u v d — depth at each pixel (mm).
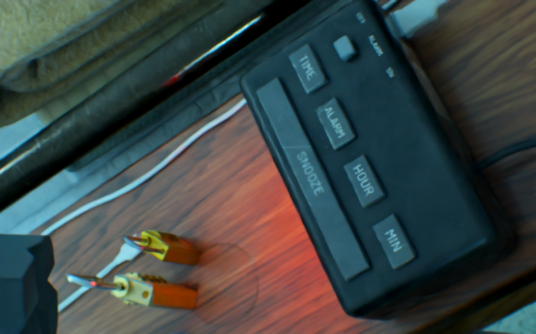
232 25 628
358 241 515
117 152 898
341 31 542
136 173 662
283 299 599
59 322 670
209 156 639
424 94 521
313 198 529
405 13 564
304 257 598
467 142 564
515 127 554
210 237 629
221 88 870
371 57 531
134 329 643
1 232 941
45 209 937
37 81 771
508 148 531
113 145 886
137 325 642
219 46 634
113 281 656
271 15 624
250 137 628
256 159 624
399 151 515
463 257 496
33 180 688
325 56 544
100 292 659
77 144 672
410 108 517
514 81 558
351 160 527
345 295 516
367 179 517
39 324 143
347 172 523
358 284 513
